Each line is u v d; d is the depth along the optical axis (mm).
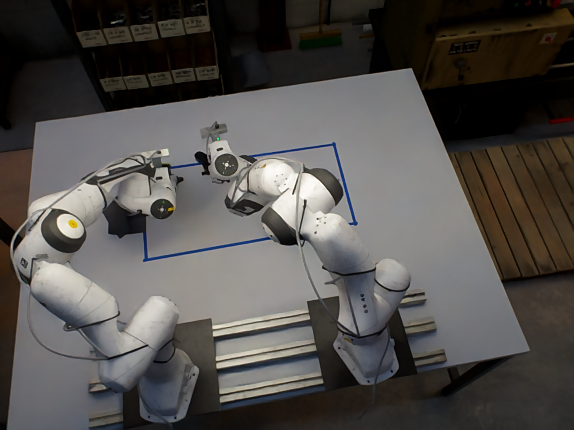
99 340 1161
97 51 2516
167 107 2136
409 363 1538
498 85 2695
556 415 2332
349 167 1962
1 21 3284
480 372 1899
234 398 1503
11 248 1142
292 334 1637
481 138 3143
